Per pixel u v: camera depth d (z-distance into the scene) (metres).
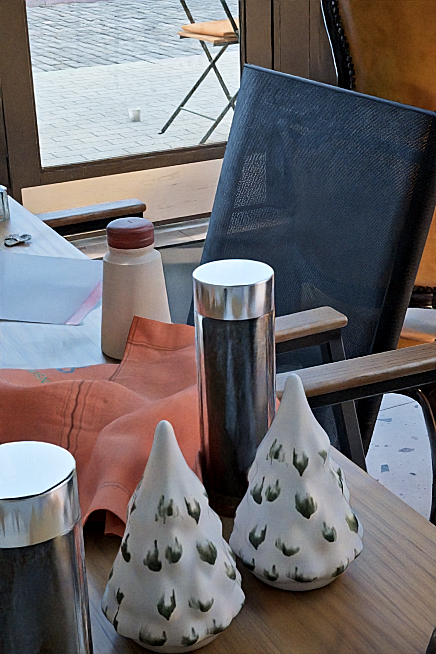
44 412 0.754
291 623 0.581
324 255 1.465
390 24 1.543
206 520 0.553
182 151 3.707
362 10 1.561
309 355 1.480
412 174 1.312
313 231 1.491
